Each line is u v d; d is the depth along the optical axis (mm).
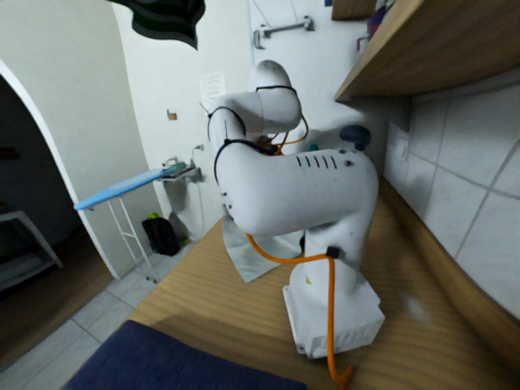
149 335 221
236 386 162
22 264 1364
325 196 151
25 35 845
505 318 186
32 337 998
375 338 231
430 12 76
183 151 1540
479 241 224
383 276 336
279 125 306
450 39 104
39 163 1943
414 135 442
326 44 597
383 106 473
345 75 623
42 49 887
